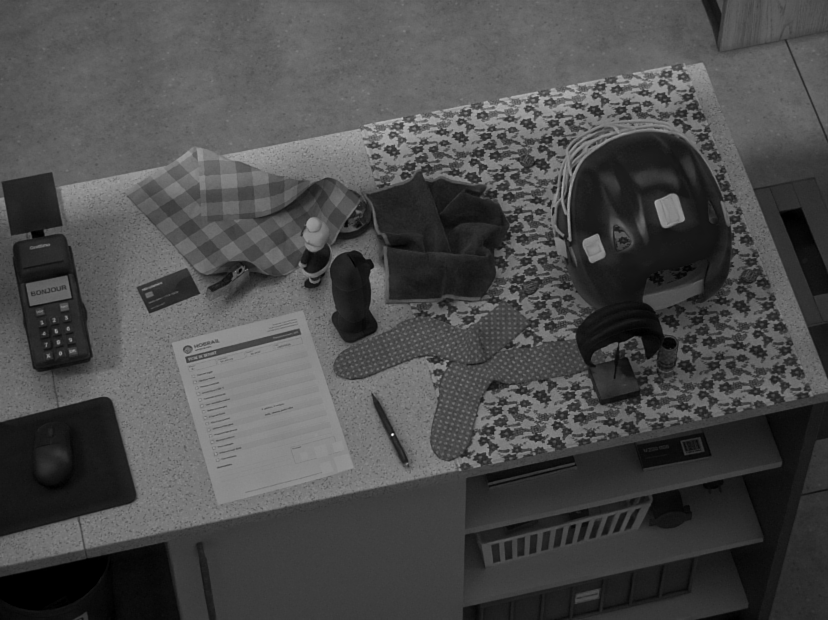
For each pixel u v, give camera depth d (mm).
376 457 3613
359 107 5149
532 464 3919
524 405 3661
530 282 3781
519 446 3622
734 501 4207
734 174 3900
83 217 3860
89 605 4262
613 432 3634
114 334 3737
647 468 3928
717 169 3905
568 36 5254
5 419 3653
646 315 3539
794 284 3866
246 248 3823
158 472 3601
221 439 3632
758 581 4274
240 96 5167
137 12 5298
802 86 5174
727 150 3927
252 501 3573
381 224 3841
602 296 3662
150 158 5077
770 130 5109
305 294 3776
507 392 3674
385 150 3930
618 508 4064
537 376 3686
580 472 3942
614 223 3593
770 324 3740
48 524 3554
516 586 4118
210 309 3762
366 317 3722
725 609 4374
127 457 3616
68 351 3638
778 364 3699
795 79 5184
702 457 3934
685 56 5221
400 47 5239
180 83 5187
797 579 4524
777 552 4121
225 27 5273
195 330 3740
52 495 3576
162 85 5185
